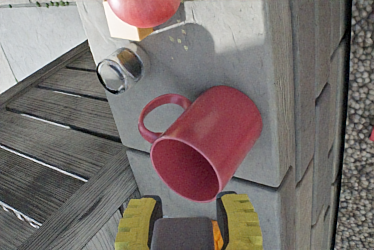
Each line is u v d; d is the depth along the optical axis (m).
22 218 0.705
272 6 0.335
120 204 0.618
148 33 0.407
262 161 0.437
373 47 0.736
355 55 0.767
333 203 1.023
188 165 0.414
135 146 0.562
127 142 0.568
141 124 0.388
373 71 0.764
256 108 0.393
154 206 0.229
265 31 0.341
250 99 0.393
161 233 0.138
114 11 0.331
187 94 0.441
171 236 0.136
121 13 0.325
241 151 0.368
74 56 1.105
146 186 0.612
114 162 0.638
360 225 1.023
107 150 0.697
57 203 0.601
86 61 1.076
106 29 0.453
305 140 0.622
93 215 0.568
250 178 0.464
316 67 0.616
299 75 0.533
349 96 0.828
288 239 0.541
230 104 0.378
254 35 0.349
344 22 0.755
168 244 0.131
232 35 0.362
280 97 0.395
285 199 0.484
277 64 0.370
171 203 0.600
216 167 0.335
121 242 0.192
